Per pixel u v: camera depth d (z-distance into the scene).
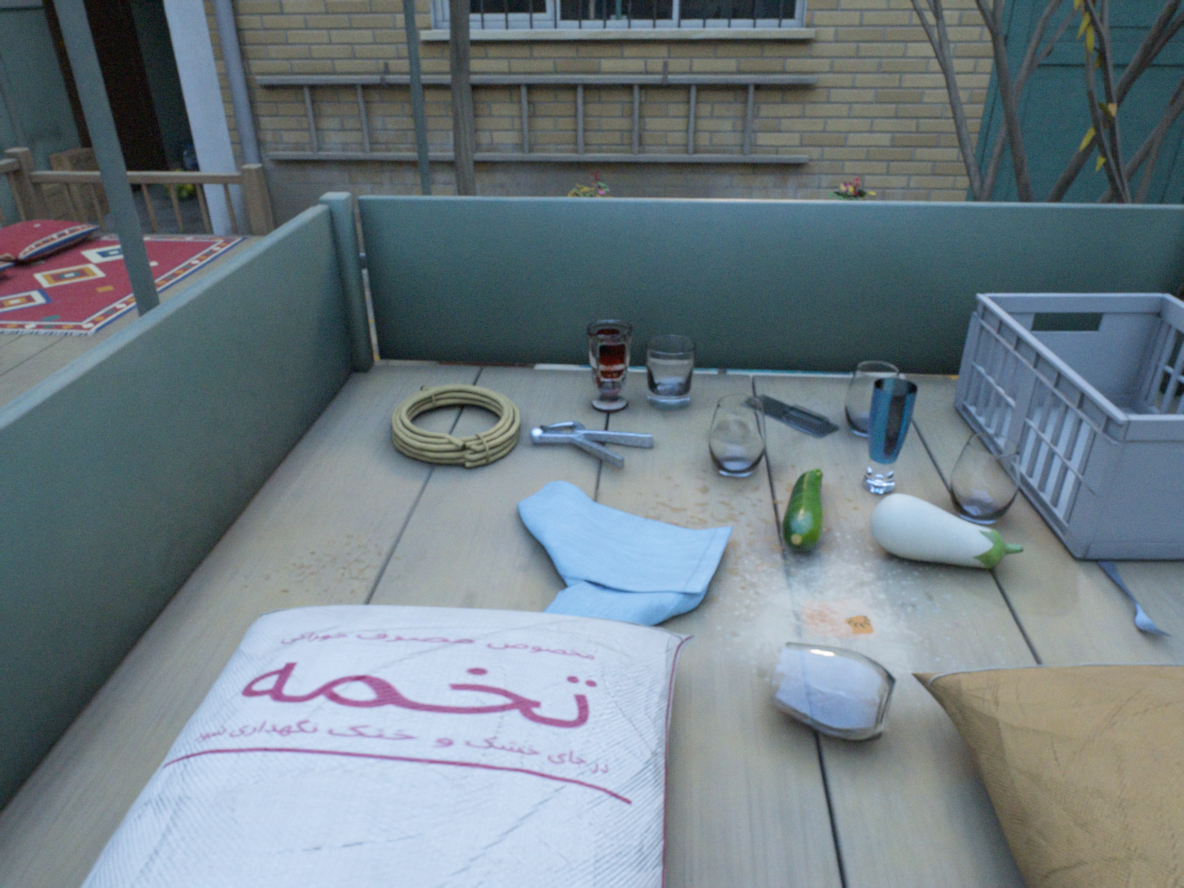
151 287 1.636
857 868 0.711
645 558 1.078
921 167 4.362
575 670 0.726
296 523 1.169
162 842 0.573
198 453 1.067
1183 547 1.058
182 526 1.036
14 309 2.766
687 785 0.786
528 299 1.560
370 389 1.545
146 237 3.526
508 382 1.566
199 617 0.999
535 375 1.592
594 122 4.396
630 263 1.511
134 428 0.935
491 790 0.603
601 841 0.583
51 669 0.817
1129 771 0.627
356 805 0.588
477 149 4.512
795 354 1.566
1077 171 2.052
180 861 0.556
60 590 0.826
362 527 1.159
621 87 4.305
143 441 0.952
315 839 0.565
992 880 0.700
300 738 0.641
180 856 0.559
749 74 4.225
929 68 4.142
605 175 4.519
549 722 0.666
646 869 0.590
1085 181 4.332
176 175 3.473
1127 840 0.584
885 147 4.331
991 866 0.711
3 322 2.664
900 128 4.282
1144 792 0.609
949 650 0.939
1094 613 0.990
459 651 0.734
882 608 1.002
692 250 1.491
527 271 1.535
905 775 0.793
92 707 0.876
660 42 4.191
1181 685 0.704
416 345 1.623
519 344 1.604
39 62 5.377
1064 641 0.949
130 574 0.936
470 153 3.273
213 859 0.554
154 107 6.600
